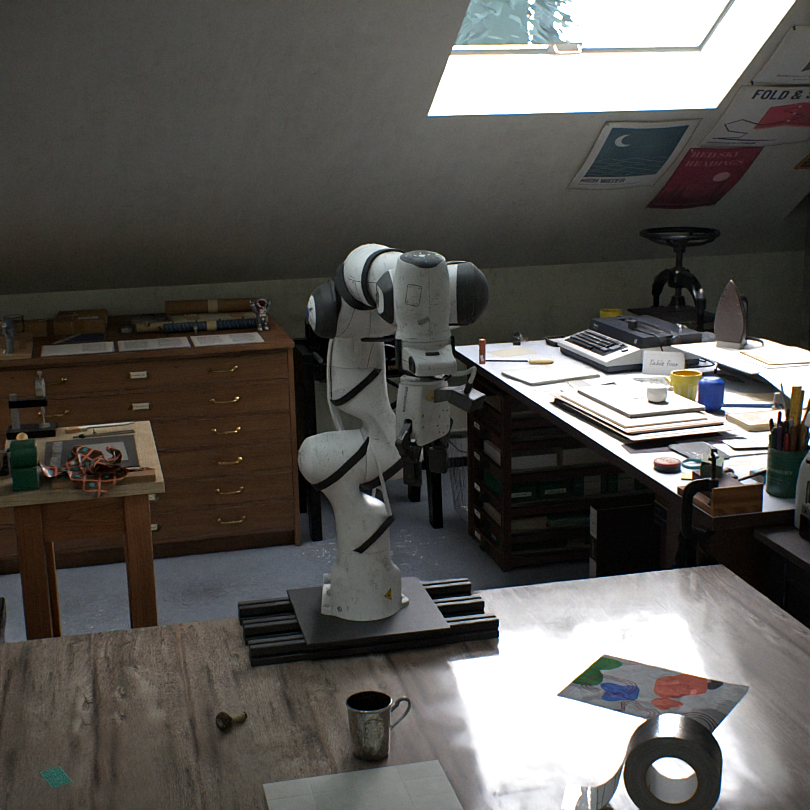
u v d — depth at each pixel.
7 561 5.118
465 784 2.086
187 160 4.926
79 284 5.767
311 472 2.552
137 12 4.058
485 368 4.873
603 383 4.559
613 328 4.960
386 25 4.321
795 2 4.571
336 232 5.679
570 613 2.757
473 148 5.176
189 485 5.205
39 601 3.347
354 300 2.339
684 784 1.999
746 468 3.528
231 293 6.002
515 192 5.588
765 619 2.707
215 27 4.189
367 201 5.455
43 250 5.420
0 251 5.371
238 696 2.408
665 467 3.502
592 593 2.864
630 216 5.990
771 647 2.572
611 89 5.108
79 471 3.408
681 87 5.180
